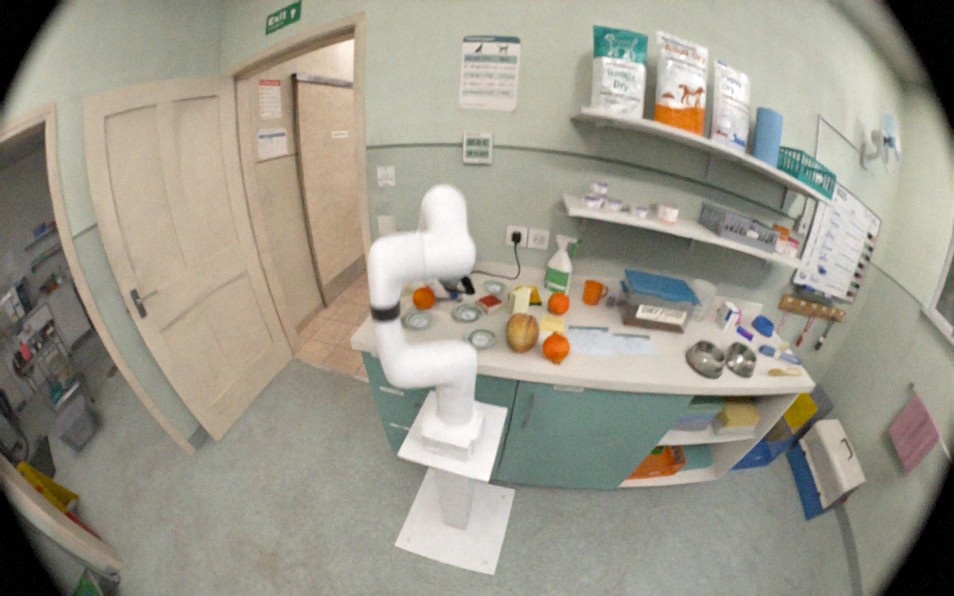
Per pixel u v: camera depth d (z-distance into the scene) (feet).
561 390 2.616
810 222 2.368
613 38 1.937
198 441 3.682
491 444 2.070
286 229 6.271
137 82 1.434
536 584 2.627
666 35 1.762
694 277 3.445
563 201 3.203
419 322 2.997
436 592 2.530
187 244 3.224
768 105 1.894
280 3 2.297
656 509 3.388
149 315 2.596
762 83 1.770
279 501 3.331
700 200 2.916
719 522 2.784
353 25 2.568
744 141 1.978
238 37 2.592
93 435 2.278
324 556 2.736
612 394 2.529
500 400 2.844
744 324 3.081
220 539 2.334
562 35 2.343
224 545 2.278
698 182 2.813
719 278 3.336
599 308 3.386
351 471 4.124
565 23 2.248
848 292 2.390
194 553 1.867
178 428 3.257
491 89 2.864
